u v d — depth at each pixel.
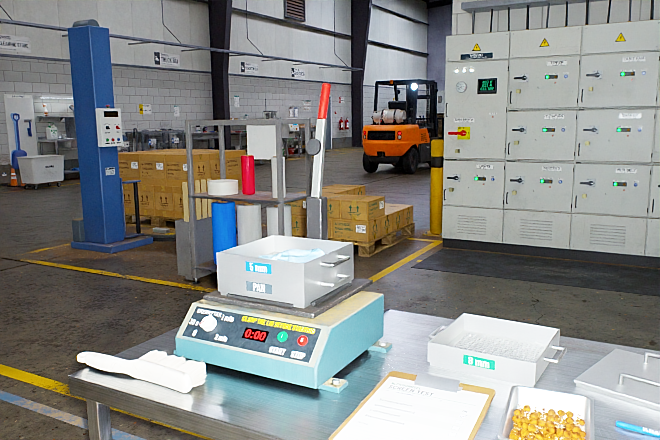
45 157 11.627
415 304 4.269
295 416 1.145
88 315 4.127
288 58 19.919
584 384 1.237
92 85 5.854
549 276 4.936
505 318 3.953
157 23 15.741
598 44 5.097
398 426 1.095
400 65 29.989
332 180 12.527
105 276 5.142
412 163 13.642
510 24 5.831
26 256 5.936
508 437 1.044
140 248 6.230
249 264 1.357
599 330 3.712
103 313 4.165
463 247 5.988
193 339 1.376
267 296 1.347
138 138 14.856
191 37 16.885
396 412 1.146
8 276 5.185
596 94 5.163
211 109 17.842
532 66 5.378
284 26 20.858
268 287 1.341
